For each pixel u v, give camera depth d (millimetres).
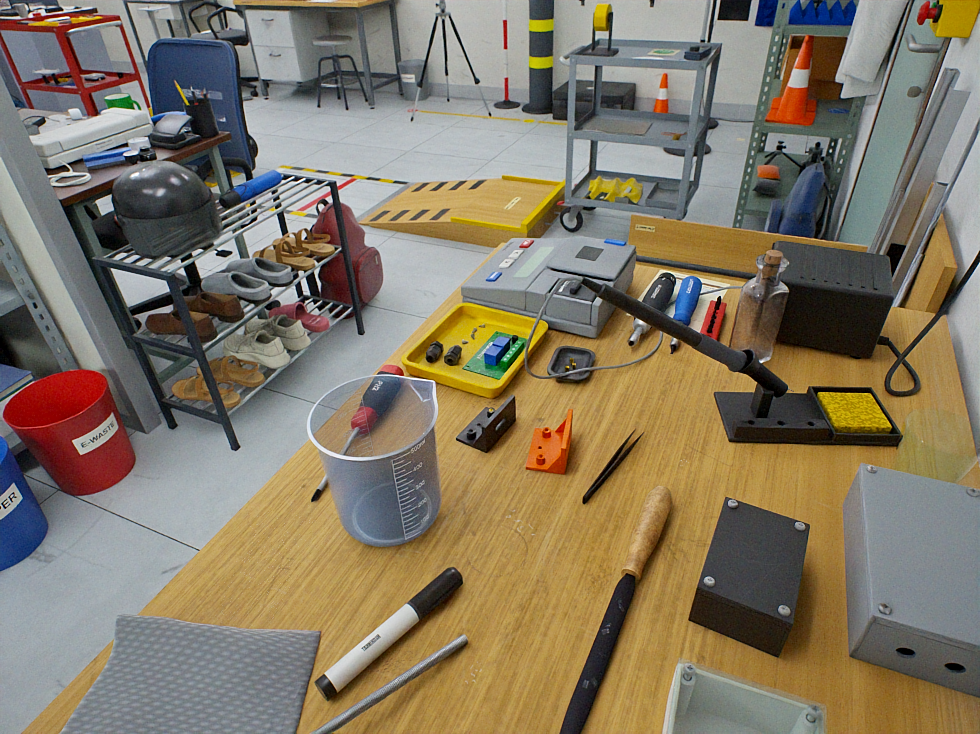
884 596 449
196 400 1927
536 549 559
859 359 767
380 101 5288
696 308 873
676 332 617
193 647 479
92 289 1714
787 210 2613
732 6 4168
